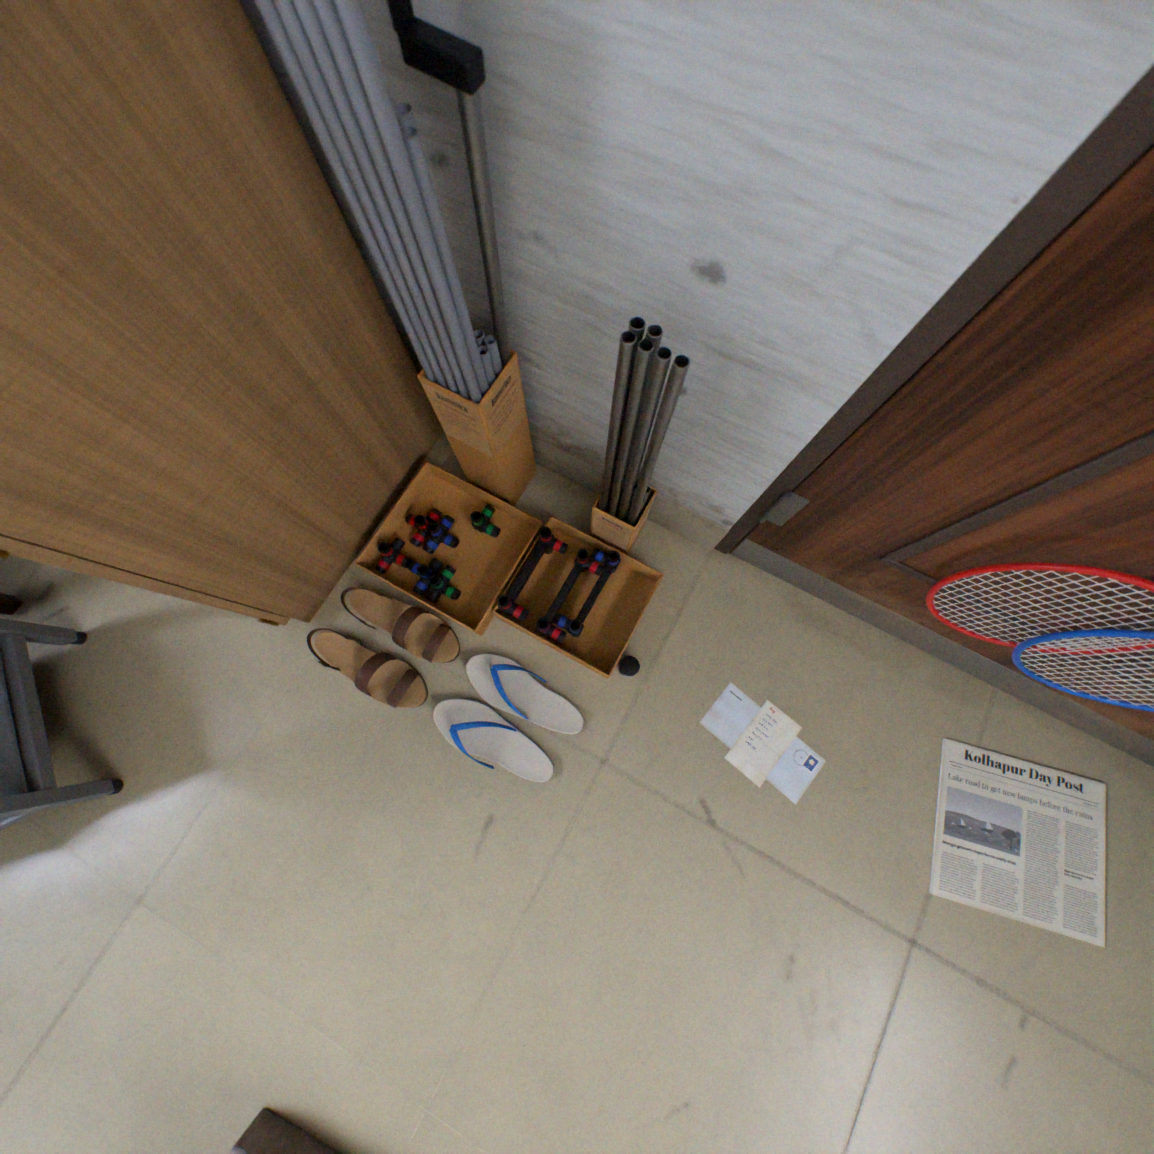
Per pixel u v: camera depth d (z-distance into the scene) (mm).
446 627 896
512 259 548
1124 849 823
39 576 953
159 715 884
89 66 343
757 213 376
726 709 883
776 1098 737
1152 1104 734
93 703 890
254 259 509
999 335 367
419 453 986
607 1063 749
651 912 801
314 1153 704
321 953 787
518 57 364
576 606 929
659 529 975
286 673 903
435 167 490
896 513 602
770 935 792
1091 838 823
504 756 853
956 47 255
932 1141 723
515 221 499
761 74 303
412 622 914
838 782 852
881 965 781
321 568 877
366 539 965
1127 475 412
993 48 250
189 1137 727
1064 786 845
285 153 486
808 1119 730
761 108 318
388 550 905
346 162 384
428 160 487
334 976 779
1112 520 458
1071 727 874
